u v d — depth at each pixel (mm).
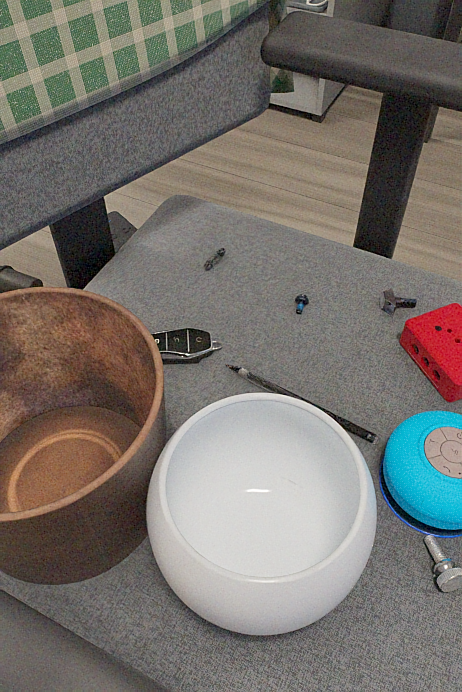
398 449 421
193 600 328
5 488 445
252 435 428
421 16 1599
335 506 415
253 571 405
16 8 386
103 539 366
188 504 422
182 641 382
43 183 468
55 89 432
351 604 396
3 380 442
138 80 475
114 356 432
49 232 1354
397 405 495
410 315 557
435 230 1354
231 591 308
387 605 395
